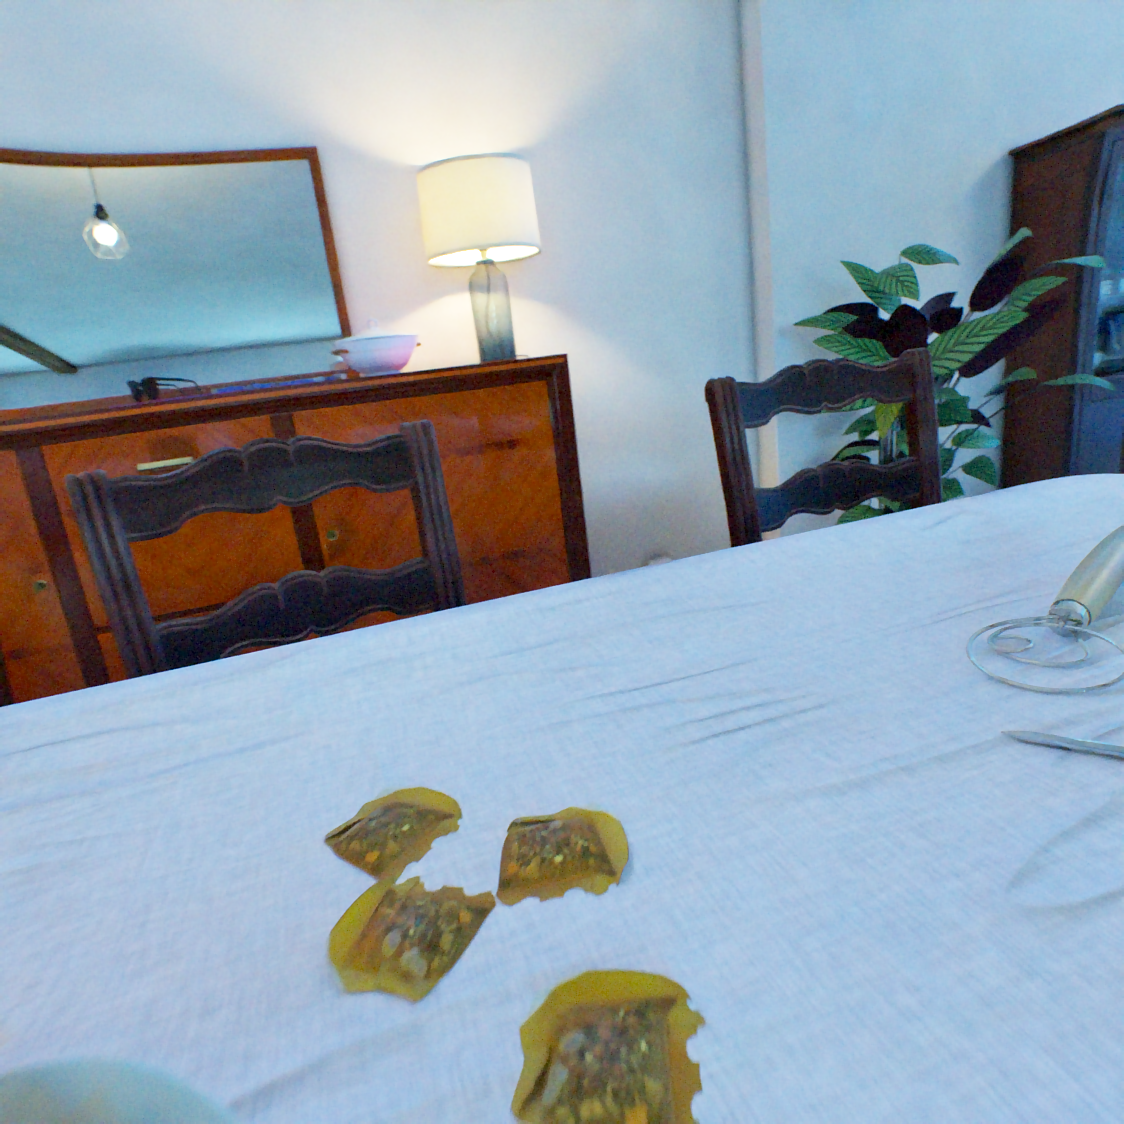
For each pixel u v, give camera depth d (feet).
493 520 6.343
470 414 6.078
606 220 7.626
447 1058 0.907
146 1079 0.862
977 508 2.827
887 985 0.932
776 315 8.068
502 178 5.966
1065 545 2.478
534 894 1.170
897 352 7.355
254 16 6.269
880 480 4.336
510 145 7.163
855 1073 0.829
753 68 7.548
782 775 1.404
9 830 1.536
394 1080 0.886
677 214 7.859
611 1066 0.848
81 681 5.584
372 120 6.727
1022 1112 0.790
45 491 5.234
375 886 1.218
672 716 1.668
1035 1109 0.793
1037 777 1.303
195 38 6.173
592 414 8.032
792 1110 0.798
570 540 6.638
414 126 6.852
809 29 7.485
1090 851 1.117
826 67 7.634
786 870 1.157
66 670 5.534
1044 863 1.102
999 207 9.193
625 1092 0.814
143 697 1.986
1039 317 6.683
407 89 6.764
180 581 5.663
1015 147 9.073
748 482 3.979
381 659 2.091
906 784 1.332
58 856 1.424
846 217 8.087
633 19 7.277
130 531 2.819
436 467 3.401
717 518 8.841
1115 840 1.135
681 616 2.210
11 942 1.216
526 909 1.142
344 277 6.938
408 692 1.931
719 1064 0.857
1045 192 8.792
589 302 7.753
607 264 7.729
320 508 5.804
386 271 7.046
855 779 1.365
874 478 4.325
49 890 1.327
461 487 6.178
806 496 4.191
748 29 7.503
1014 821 1.199
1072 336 8.771
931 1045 0.852
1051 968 0.935
